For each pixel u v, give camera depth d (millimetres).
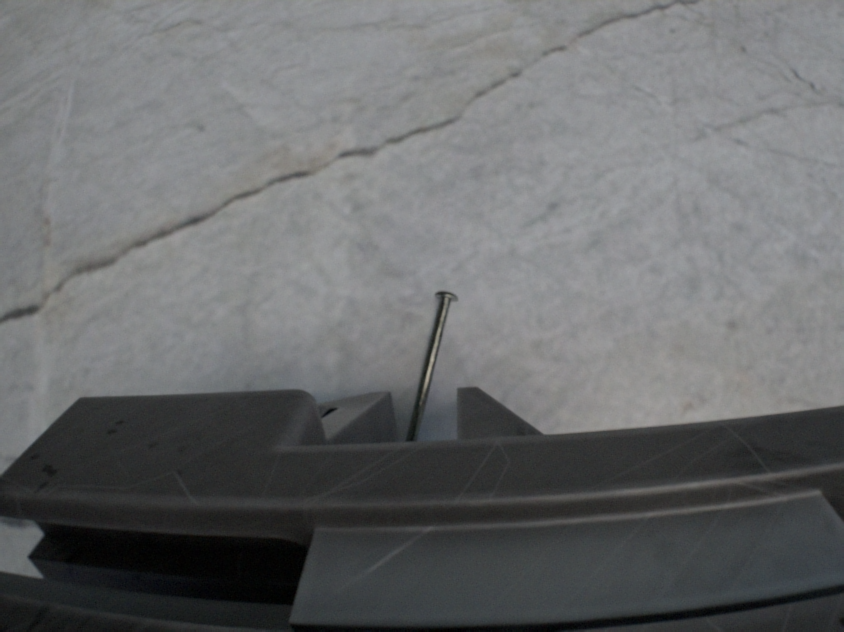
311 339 123
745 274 122
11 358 125
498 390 118
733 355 118
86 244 131
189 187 133
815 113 132
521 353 120
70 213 134
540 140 132
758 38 138
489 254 126
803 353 117
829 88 134
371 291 125
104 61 146
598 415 116
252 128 137
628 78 136
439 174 131
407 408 118
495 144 132
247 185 133
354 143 134
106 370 123
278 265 127
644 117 133
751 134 131
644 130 132
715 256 123
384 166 132
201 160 135
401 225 128
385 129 135
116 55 146
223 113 138
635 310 121
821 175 127
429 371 116
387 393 92
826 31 139
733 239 124
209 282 127
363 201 130
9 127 142
